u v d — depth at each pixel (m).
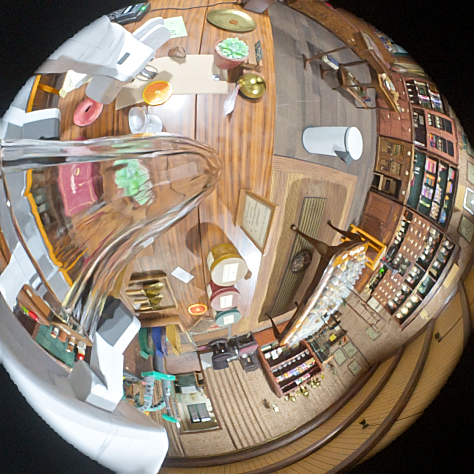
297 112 1.076
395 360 0.957
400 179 1.305
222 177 0.392
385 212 1.734
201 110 0.278
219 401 1.908
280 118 1.086
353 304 2.988
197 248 0.483
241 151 0.367
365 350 2.238
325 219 1.977
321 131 0.993
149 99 0.215
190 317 0.667
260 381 2.336
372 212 2.028
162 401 1.201
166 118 0.264
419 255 1.191
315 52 0.557
